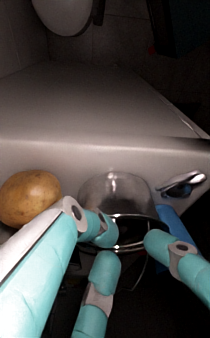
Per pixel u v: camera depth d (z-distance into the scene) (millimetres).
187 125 245
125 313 1361
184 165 193
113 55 775
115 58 785
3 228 294
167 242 113
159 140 190
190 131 228
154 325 1319
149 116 261
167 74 842
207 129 1102
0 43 373
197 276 83
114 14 669
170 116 270
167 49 595
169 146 181
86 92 340
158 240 118
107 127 214
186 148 181
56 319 1295
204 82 875
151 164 191
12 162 184
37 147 168
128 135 193
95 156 179
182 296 1489
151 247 121
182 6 455
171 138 197
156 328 1306
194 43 518
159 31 606
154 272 1625
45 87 342
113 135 190
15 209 143
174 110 297
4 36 387
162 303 1436
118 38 727
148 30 709
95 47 751
